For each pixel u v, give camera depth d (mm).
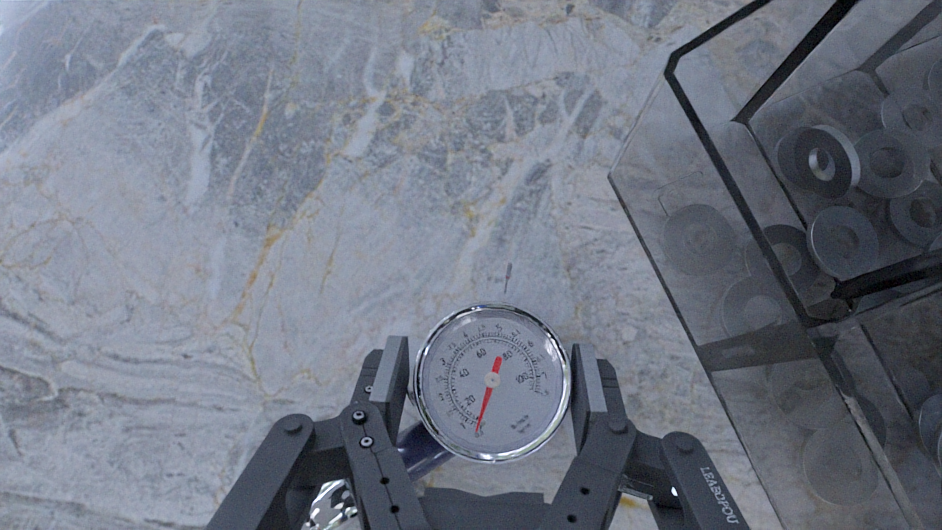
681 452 158
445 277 228
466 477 211
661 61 248
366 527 155
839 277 213
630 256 229
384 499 137
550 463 212
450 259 230
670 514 163
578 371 190
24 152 244
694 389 217
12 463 215
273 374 221
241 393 220
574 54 250
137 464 214
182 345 224
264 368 222
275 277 230
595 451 158
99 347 225
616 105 244
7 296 230
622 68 248
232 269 231
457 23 254
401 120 244
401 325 224
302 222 235
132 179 240
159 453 215
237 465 214
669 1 255
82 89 250
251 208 236
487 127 243
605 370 196
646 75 247
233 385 220
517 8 255
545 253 230
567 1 256
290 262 231
